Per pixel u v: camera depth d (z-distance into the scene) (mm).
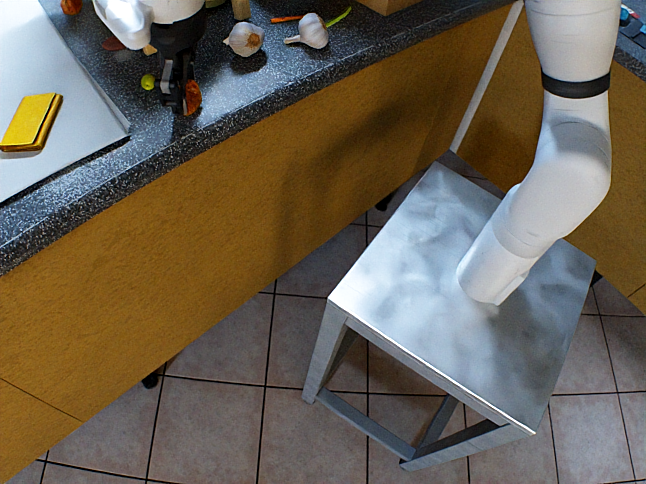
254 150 737
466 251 748
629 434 1273
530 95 1215
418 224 766
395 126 1093
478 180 1813
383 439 1082
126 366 910
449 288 704
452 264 730
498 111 1332
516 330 675
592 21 335
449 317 675
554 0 337
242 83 643
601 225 1261
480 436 700
